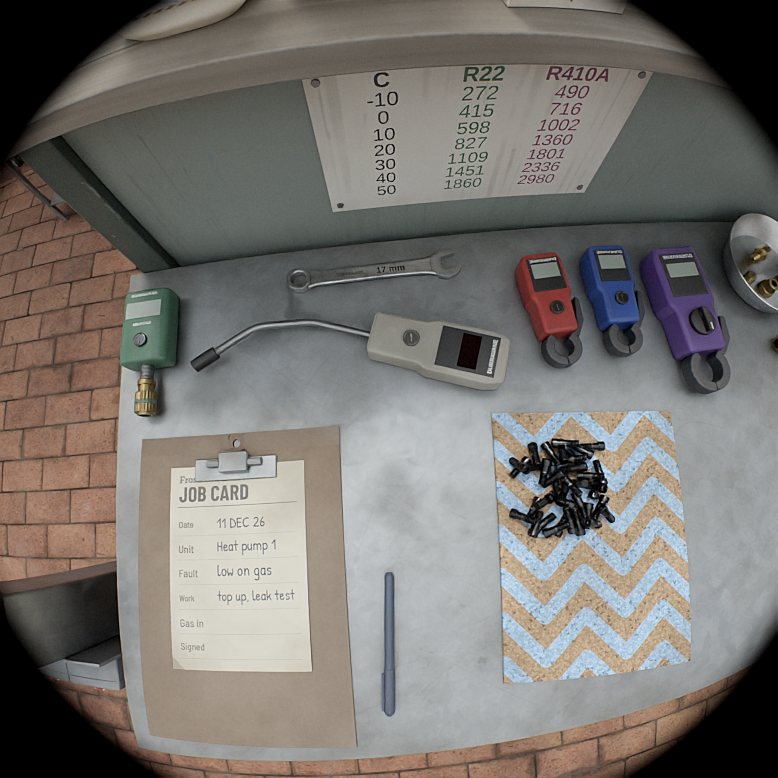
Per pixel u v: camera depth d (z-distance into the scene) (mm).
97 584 409
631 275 437
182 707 355
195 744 347
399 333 418
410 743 349
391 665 361
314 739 348
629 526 394
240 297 468
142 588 385
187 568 390
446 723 353
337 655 369
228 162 356
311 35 173
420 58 185
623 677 359
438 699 360
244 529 399
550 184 431
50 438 1298
